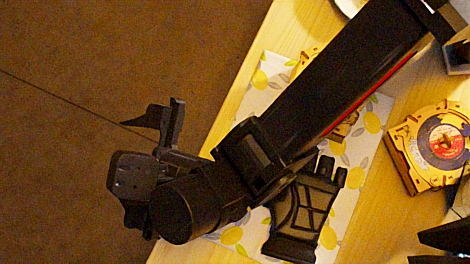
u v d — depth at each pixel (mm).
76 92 1713
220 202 571
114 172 595
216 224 590
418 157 745
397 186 785
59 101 1710
